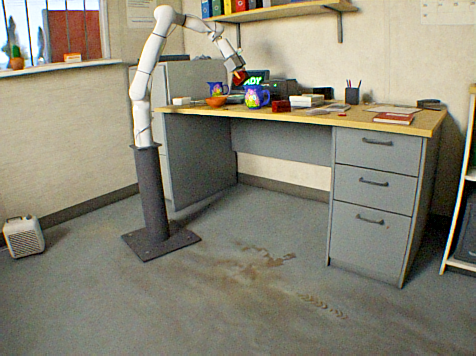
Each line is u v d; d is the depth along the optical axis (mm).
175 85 2147
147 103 1655
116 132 2391
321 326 1172
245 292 1412
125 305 1337
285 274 1523
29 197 1933
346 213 1408
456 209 1255
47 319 1216
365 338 1080
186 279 1522
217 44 1678
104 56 2203
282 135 2273
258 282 1477
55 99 1965
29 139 1874
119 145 2433
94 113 2217
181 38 2691
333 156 1374
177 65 2125
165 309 1316
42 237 1772
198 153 2343
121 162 2474
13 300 1318
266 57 2250
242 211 2231
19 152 1835
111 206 2410
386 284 1368
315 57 2013
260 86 1598
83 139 2187
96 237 1943
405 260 1272
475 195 1301
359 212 1364
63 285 1460
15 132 1792
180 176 2247
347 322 1175
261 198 2430
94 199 2335
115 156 2422
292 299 1344
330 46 1923
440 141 1652
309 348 1070
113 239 1916
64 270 1587
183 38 2708
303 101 1653
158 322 1238
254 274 1535
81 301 1350
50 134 1985
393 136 1177
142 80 1551
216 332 1181
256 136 2424
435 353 950
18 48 1630
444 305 1170
